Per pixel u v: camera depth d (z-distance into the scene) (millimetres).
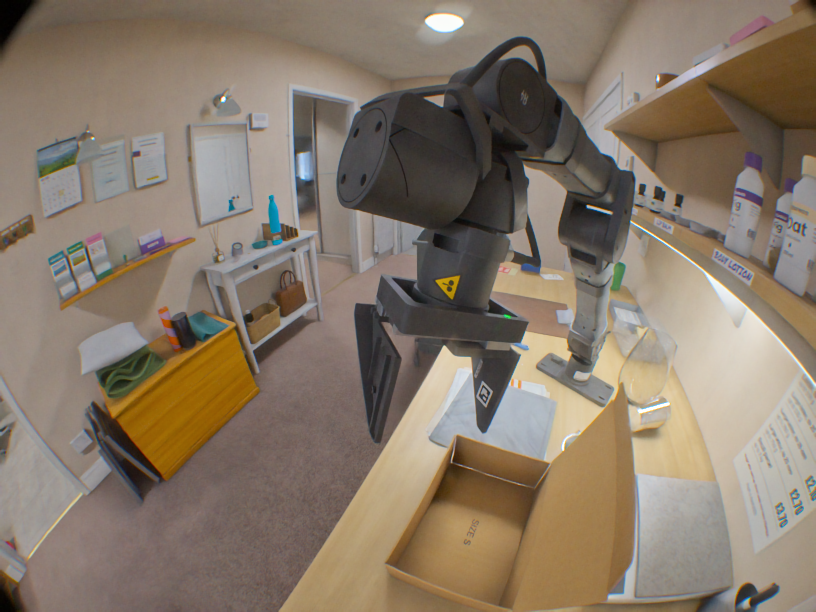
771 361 233
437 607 223
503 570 261
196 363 1188
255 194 1773
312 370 1893
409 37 1638
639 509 271
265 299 2129
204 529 822
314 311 2613
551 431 465
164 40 611
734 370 340
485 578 253
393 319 183
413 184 130
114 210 831
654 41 528
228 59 1080
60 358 617
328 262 3808
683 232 332
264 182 1815
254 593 642
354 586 242
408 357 2062
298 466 1240
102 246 790
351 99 2373
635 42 704
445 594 207
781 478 131
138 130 789
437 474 333
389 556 230
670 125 489
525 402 526
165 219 1165
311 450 1336
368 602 225
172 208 1189
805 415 123
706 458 339
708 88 199
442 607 223
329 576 250
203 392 1242
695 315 531
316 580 241
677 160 613
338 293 2956
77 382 719
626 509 129
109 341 754
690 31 284
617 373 595
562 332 751
